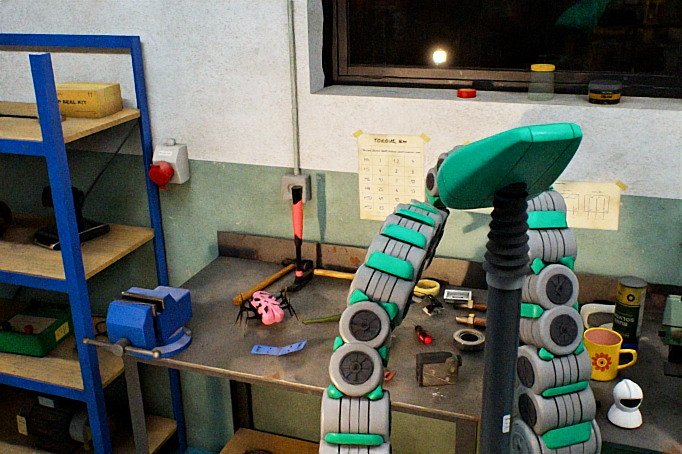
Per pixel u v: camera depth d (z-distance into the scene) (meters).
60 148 2.050
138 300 1.860
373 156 2.225
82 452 2.682
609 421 1.586
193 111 2.394
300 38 2.181
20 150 2.077
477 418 1.613
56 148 2.035
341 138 2.243
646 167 1.962
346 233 2.348
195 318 2.081
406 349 1.892
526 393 1.380
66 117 2.329
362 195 2.281
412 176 2.202
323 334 1.976
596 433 1.388
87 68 2.483
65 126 2.204
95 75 2.481
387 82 2.309
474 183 1.019
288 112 2.276
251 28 2.225
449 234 2.225
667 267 2.031
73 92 2.292
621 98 2.057
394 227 1.403
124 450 2.687
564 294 1.344
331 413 1.227
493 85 2.198
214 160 2.429
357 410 1.225
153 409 2.919
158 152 2.419
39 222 2.664
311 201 2.353
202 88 2.354
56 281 2.200
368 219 2.302
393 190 2.239
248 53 2.256
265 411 2.718
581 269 2.118
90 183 2.645
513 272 1.069
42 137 2.033
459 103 2.080
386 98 2.150
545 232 1.366
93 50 2.450
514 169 0.988
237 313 2.104
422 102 2.117
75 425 2.619
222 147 2.402
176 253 2.615
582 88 2.113
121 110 2.414
